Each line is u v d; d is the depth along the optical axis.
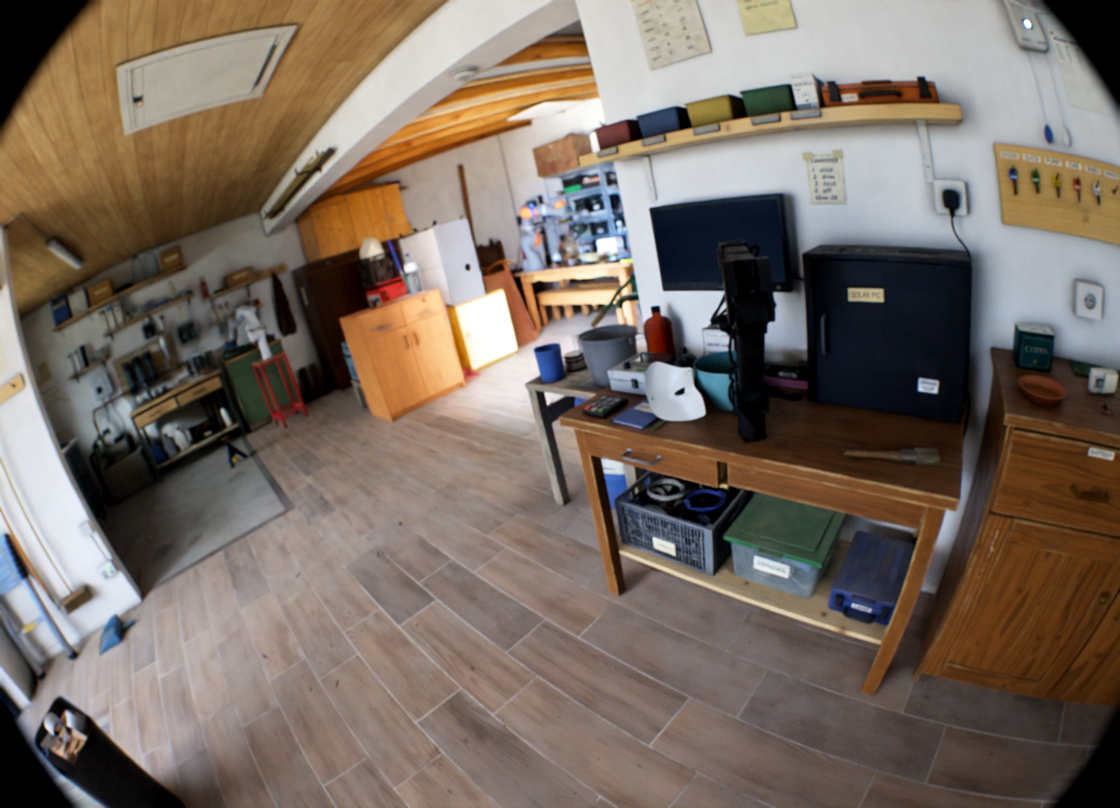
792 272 1.120
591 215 5.847
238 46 1.134
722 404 1.136
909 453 0.776
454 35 1.534
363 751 1.105
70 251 2.060
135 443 3.804
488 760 1.066
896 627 0.845
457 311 4.308
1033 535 0.593
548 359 1.877
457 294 4.265
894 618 0.843
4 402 1.136
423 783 1.000
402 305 3.678
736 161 1.125
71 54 0.447
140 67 0.835
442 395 4.149
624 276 4.457
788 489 0.951
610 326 1.841
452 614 1.662
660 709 1.142
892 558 1.075
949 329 0.766
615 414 1.277
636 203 1.410
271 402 4.591
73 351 3.006
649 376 1.184
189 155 1.977
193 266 4.055
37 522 1.327
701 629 1.382
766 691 1.101
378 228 5.126
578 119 5.647
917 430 0.863
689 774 0.927
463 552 2.018
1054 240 0.598
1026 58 0.413
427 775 1.026
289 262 4.924
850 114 0.716
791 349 1.270
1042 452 0.549
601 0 1.092
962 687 0.831
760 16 0.842
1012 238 0.689
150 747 0.956
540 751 1.079
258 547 2.308
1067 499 0.517
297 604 1.812
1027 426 0.556
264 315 4.822
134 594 1.826
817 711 0.984
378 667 1.443
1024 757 0.503
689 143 1.118
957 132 0.675
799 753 0.886
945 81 0.625
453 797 0.954
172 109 1.313
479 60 1.659
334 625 1.668
